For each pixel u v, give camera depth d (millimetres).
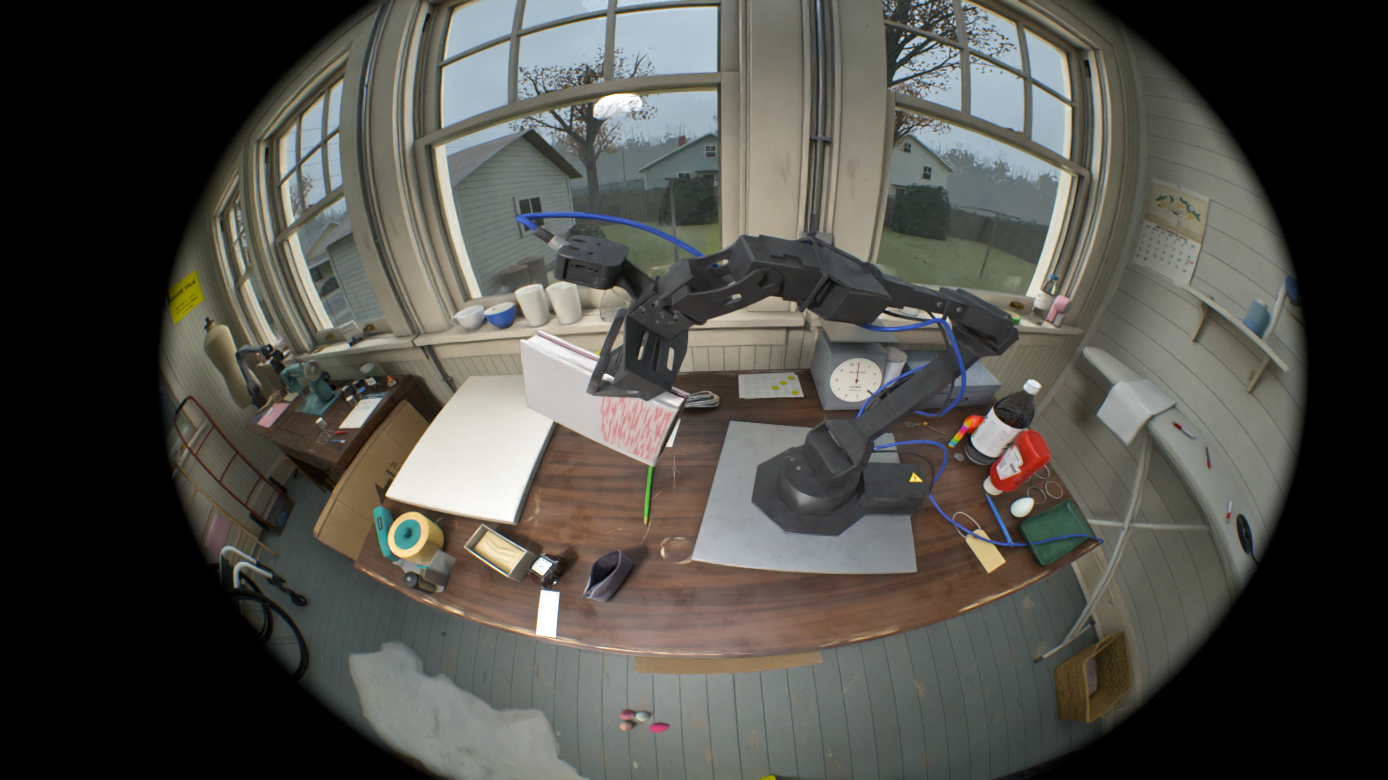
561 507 503
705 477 578
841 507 495
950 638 651
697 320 246
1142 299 587
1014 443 462
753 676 631
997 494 494
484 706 330
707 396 746
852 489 453
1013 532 414
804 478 474
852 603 359
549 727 339
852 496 488
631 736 378
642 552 441
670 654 293
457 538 406
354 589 525
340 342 763
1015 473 435
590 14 286
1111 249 623
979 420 620
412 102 313
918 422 691
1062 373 1043
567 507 504
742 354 908
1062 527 388
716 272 267
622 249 230
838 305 230
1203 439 287
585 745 302
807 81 407
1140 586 331
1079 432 942
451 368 881
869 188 583
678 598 375
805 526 467
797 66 387
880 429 416
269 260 372
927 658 602
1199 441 290
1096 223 564
